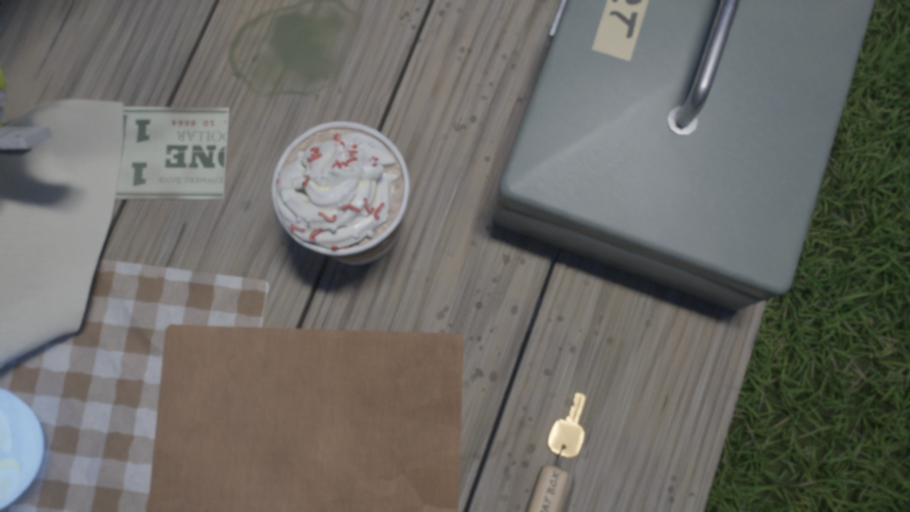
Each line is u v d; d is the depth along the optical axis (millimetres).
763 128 511
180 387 556
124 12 612
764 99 515
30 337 535
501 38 612
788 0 528
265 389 558
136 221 581
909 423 1293
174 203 584
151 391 557
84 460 548
